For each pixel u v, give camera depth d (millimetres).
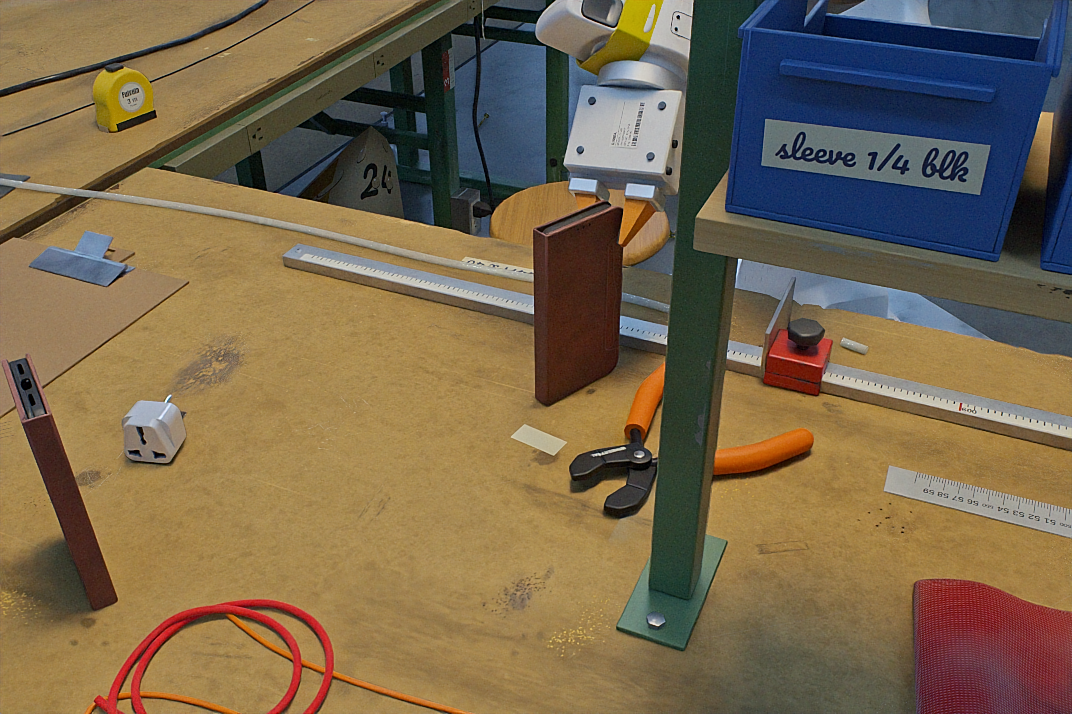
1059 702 578
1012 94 349
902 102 366
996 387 834
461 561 684
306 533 707
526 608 650
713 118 468
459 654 621
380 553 690
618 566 678
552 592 660
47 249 1023
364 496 737
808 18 477
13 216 1107
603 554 687
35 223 1118
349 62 1578
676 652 620
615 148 765
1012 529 702
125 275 994
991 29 4336
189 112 1347
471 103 3715
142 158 1242
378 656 620
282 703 586
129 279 988
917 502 725
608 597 656
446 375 857
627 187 763
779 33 371
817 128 383
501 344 894
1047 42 367
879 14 965
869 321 917
